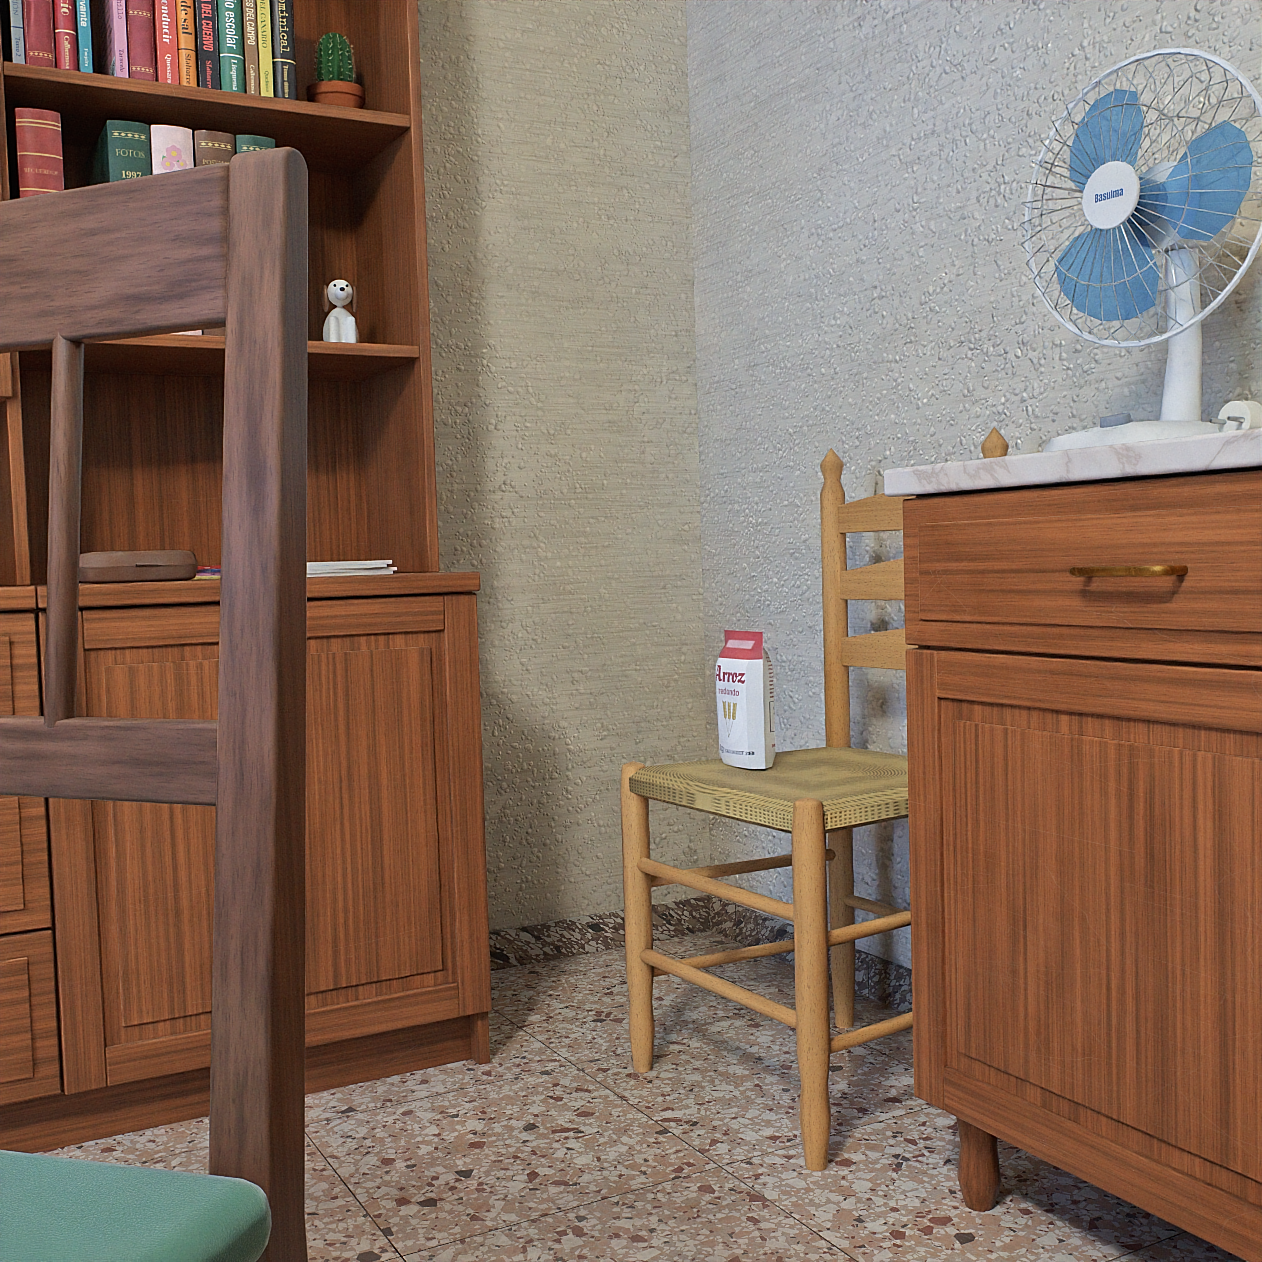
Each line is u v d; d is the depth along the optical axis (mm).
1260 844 1130
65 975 1715
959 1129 1528
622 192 2559
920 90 2053
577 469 2533
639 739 2615
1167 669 1200
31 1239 549
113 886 1746
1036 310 1874
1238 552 1127
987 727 1403
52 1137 1761
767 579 2475
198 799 654
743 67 2455
